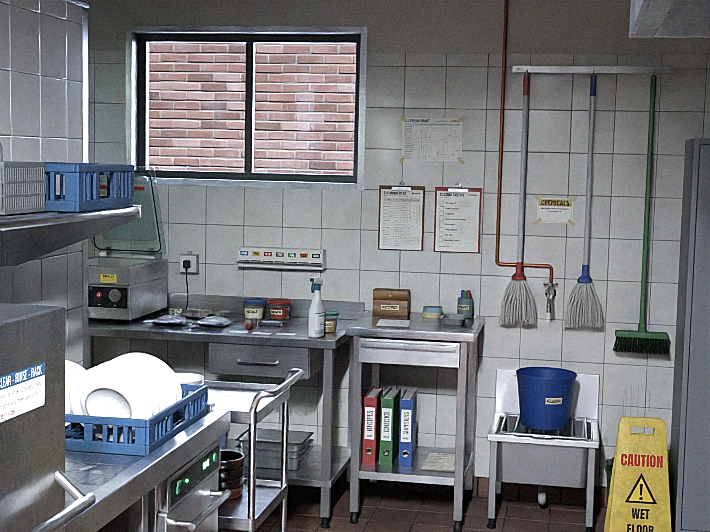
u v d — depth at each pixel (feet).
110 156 19.762
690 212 16.599
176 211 19.623
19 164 9.969
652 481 16.391
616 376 18.464
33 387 7.411
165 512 10.503
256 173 19.602
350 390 19.083
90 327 17.655
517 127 18.414
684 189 17.726
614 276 18.331
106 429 10.339
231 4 19.123
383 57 18.721
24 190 10.084
